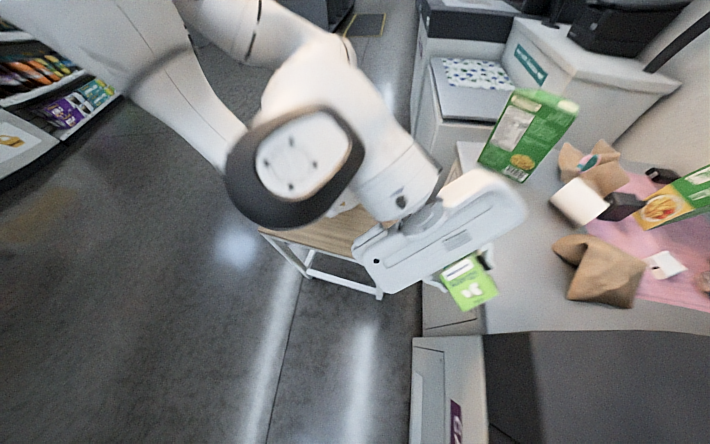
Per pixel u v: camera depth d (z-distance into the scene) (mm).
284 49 331
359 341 889
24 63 1676
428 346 554
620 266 291
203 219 1274
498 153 453
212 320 949
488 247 248
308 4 2427
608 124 605
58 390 769
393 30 3053
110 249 1181
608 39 527
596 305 315
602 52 559
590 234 386
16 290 1043
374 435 701
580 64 505
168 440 679
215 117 229
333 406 760
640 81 467
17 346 875
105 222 1305
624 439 130
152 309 976
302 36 315
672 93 481
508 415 187
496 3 924
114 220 1310
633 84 477
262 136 138
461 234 237
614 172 393
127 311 967
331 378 815
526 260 370
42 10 105
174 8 154
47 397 758
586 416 139
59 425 708
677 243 360
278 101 167
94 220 1322
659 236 371
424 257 254
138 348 870
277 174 143
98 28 117
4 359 849
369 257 263
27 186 1619
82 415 719
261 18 266
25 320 942
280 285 1036
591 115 594
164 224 1268
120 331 910
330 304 979
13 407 751
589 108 577
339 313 955
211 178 1468
